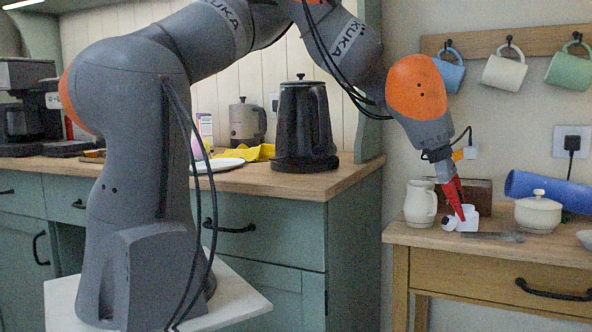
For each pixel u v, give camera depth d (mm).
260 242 967
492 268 857
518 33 1048
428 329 1316
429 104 868
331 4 839
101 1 1594
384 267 1348
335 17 861
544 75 1055
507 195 964
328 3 858
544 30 1021
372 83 971
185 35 726
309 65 1312
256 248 975
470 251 842
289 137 1007
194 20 726
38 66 1430
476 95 1137
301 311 959
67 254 1406
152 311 605
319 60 904
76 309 660
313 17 853
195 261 521
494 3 1078
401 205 1287
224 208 997
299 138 998
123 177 608
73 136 1539
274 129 1410
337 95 1288
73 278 799
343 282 1012
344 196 984
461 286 893
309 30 866
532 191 933
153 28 717
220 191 963
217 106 1501
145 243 587
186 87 639
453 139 1184
